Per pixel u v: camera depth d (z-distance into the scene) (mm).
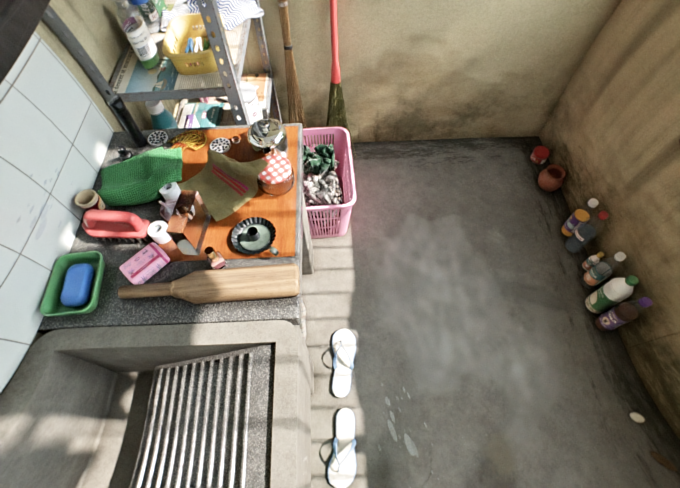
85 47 1005
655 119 1362
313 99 1861
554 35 1620
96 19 1063
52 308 792
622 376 1483
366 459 1344
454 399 1446
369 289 1675
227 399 757
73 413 812
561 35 1622
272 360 763
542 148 2017
